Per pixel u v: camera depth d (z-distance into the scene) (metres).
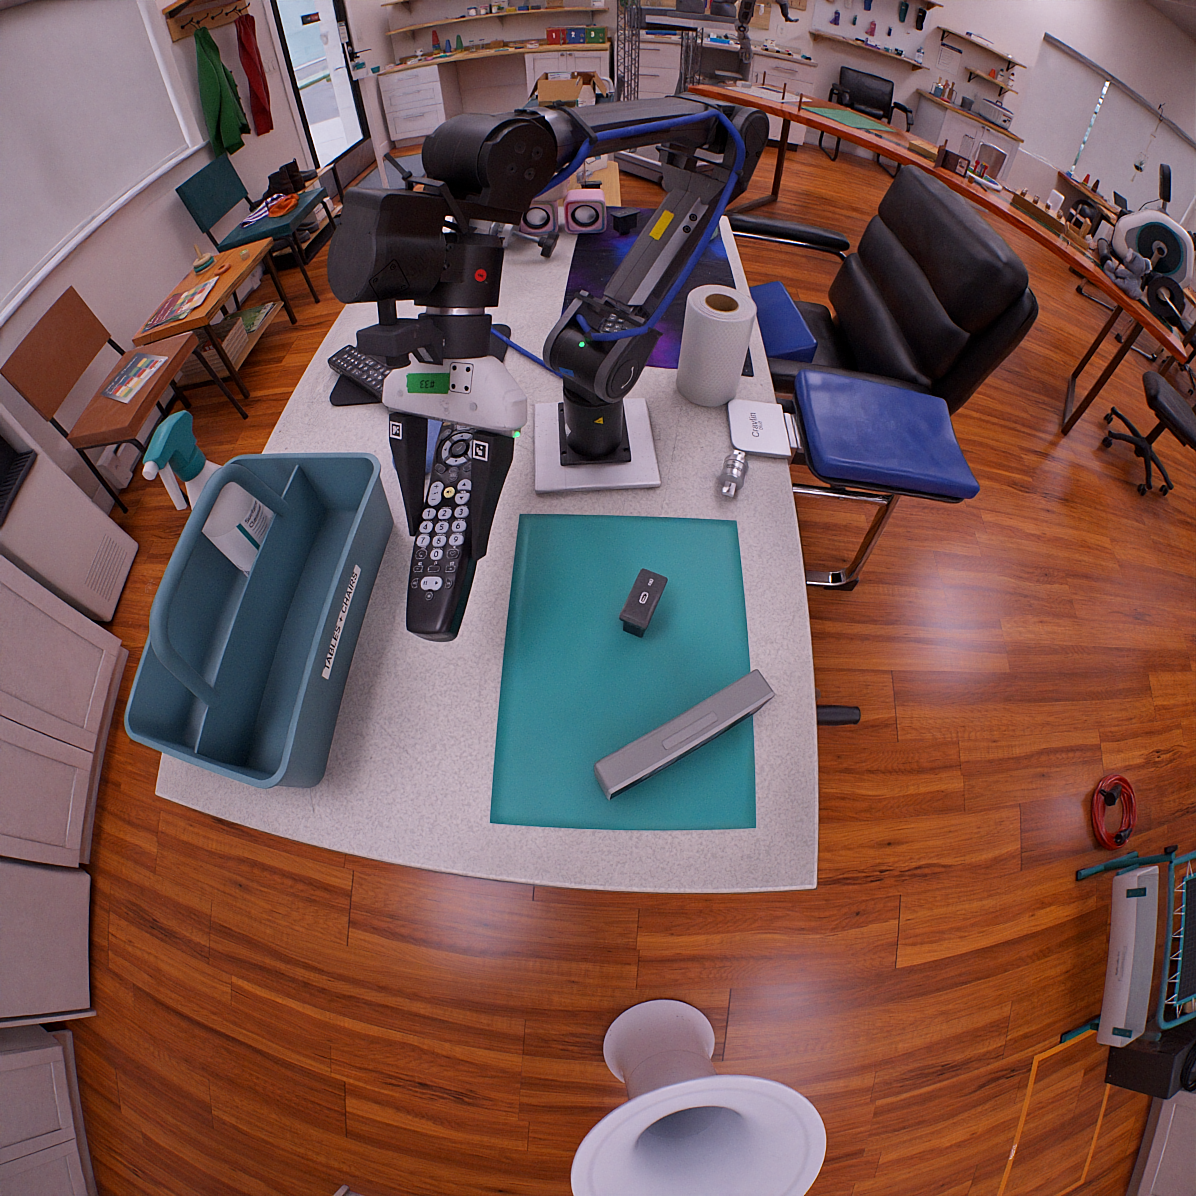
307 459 0.517
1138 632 1.278
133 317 1.451
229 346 1.614
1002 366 1.855
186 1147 0.636
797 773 0.466
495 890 1.072
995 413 1.702
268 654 0.504
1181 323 1.882
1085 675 1.227
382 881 1.073
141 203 1.221
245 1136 0.705
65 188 0.838
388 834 0.447
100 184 0.997
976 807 1.097
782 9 1.270
